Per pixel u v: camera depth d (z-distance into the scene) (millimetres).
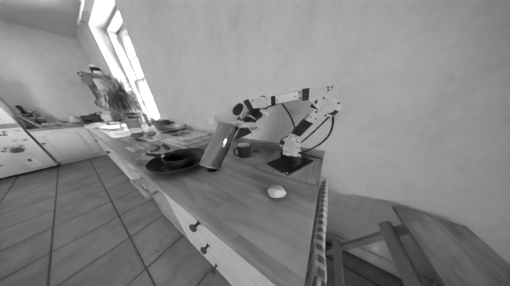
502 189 381
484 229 436
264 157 666
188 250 827
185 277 697
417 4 333
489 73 318
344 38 431
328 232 828
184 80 1011
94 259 791
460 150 394
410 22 349
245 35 607
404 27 358
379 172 537
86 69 2393
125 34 1751
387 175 526
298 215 316
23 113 1916
